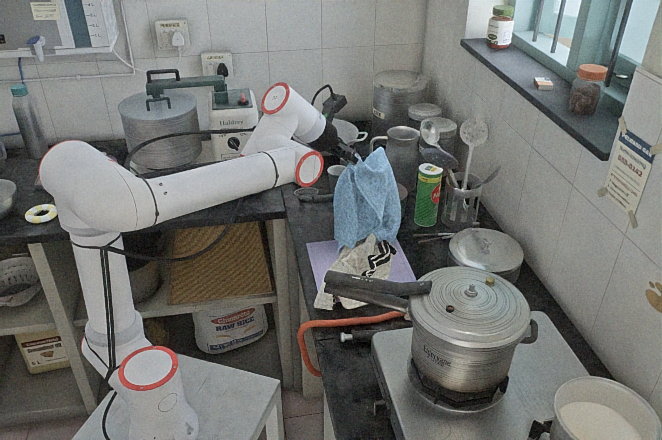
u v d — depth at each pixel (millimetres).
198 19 2016
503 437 1020
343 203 1593
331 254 1601
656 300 1086
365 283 1085
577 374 1140
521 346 1201
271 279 2137
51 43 1778
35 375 2244
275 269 1984
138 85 2103
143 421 1174
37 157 2058
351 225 1570
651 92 1048
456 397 1092
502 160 1657
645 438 918
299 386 2242
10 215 1761
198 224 1757
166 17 1993
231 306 2049
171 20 1988
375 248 1576
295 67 2174
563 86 1487
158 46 2041
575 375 1137
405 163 1811
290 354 2179
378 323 1379
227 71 2078
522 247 1591
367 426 1139
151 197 975
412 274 1530
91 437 1275
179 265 2170
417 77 2098
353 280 1092
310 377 2166
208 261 2221
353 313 1407
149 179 1005
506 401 1085
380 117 2118
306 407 2196
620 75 1363
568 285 1383
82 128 2151
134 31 1999
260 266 2174
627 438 931
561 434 909
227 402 1354
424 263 1571
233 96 1791
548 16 1736
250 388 1389
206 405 1347
